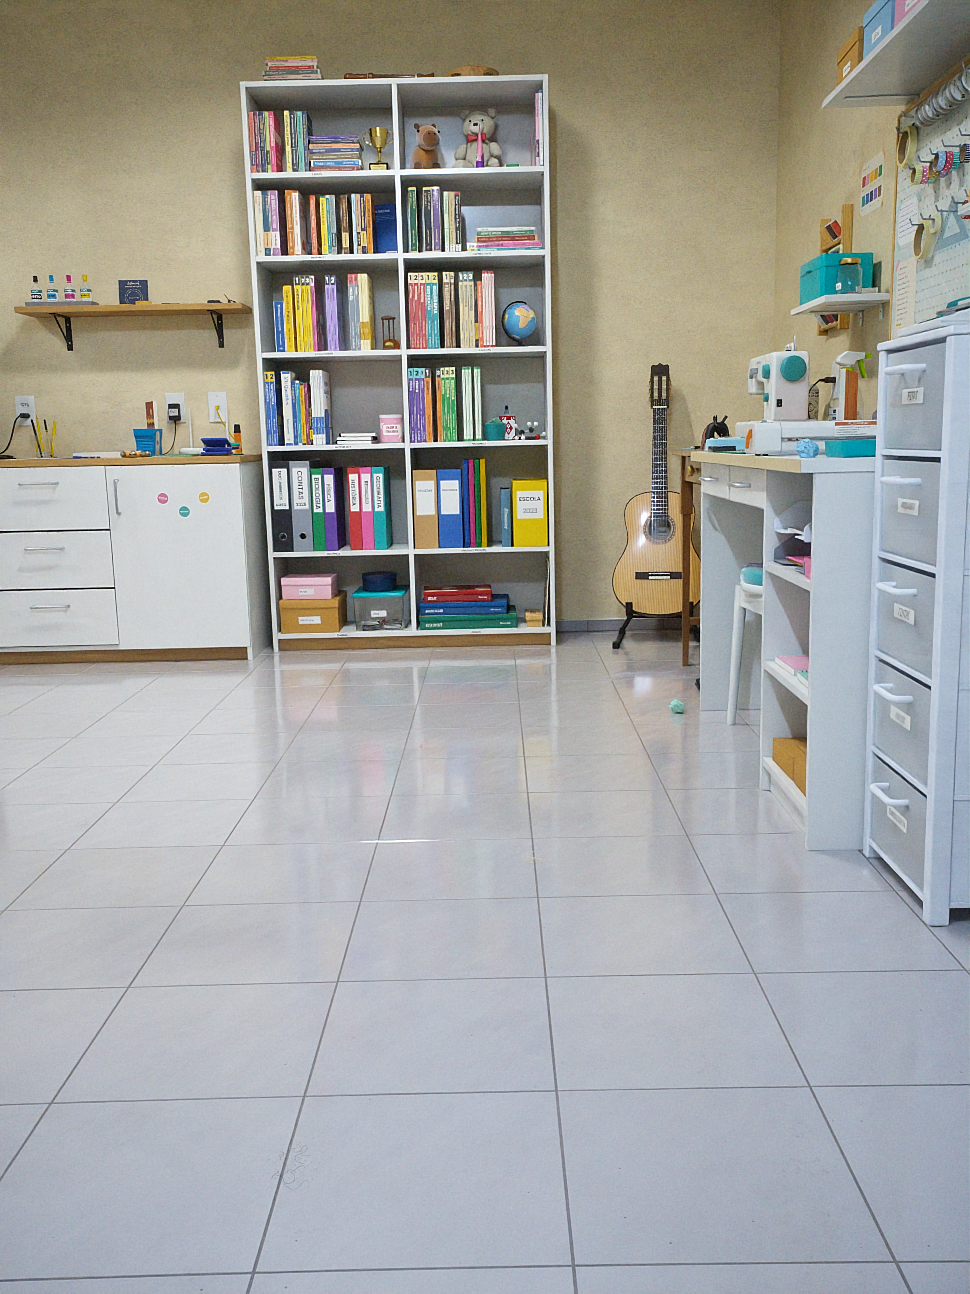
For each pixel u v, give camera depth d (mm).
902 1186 1287
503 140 4599
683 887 2133
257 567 4606
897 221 3218
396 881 2195
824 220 3917
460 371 4748
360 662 4373
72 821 2598
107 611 4425
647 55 4563
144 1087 1517
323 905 2091
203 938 1966
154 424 4593
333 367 4747
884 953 1850
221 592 4412
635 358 4756
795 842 2353
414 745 3166
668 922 1983
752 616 3433
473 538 4863
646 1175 1313
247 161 4320
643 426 4802
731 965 1818
